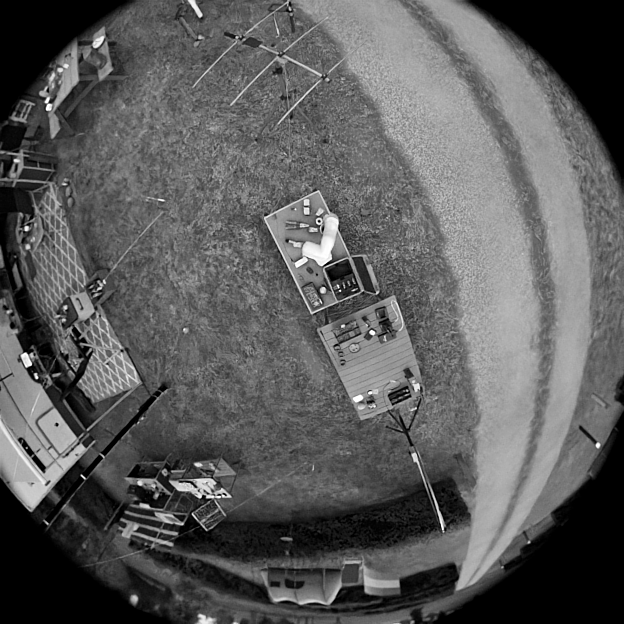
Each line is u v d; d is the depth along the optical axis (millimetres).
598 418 2762
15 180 1532
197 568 5399
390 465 3174
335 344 1891
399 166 2091
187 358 2890
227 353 2813
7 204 1508
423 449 3031
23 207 1819
